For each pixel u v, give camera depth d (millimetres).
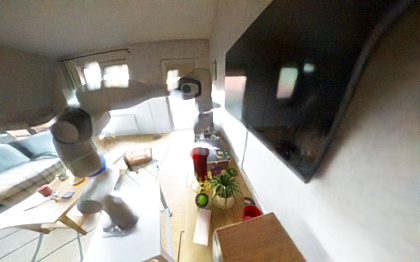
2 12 970
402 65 119
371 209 147
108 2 947
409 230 124
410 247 126
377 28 110
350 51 134
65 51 1843
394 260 136
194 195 664
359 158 164
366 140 154
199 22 1574
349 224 173
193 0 1093
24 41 1361
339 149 203
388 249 138
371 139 147
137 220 546
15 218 608
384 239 139
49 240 747
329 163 225
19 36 1264
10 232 813
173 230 911
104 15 1131
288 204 361
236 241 250
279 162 416
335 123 173
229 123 1151
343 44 141
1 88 1617
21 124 1947
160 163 1822
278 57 308
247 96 557
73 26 1198
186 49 2278
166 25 1596
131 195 700
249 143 693
